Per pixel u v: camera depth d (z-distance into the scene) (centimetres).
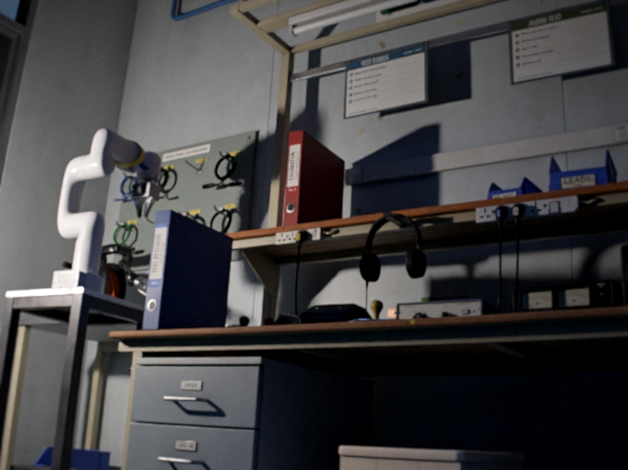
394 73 251.2
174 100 326.0
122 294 282.1
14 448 276.5
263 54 303.8
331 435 194.5
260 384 171.3
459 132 244.1
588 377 200.4
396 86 249.3
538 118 229.9
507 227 208.0
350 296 249.6
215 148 301.1
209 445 173.2
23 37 301.7
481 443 211.6
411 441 223.5
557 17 223.3
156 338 190.3
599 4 216.7
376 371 224.1
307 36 293.2
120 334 193.1
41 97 306.6
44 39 310.6
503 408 211.0
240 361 175.0
